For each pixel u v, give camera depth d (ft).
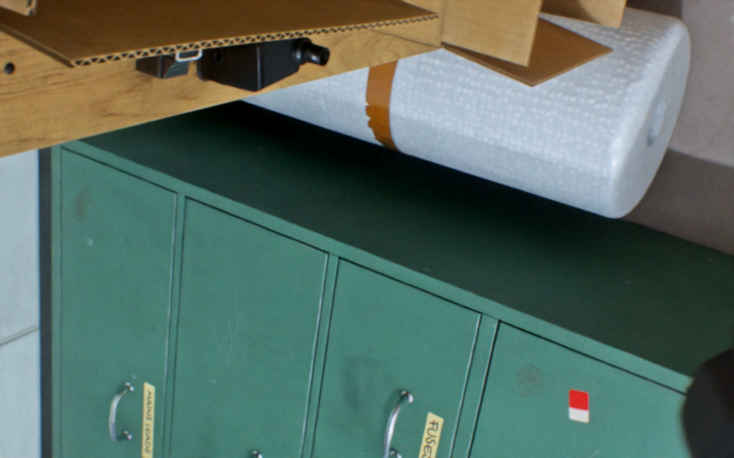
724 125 5.119
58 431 6.513
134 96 2.354
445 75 4.596
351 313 4.805
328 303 4.873
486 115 4.538
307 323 4.986
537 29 3.220
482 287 4.447
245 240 5.054
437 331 4.550
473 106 4.559
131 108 2.359
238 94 2.713
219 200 5.071
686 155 5.275
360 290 4.731
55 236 5.913
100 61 1.223
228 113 6.411
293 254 4.900
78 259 5.857
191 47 1.363
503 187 5.782
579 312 4.342
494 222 5.229
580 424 4.273
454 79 4.576
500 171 4.737
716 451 0.260
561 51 3.063
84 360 6.121
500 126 4.520
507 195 5.660
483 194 5.619
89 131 2.263
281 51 2.431
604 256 4.994
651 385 4.031
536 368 4.312
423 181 5.687
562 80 4.327
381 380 4.827
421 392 4.710
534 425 4.407
